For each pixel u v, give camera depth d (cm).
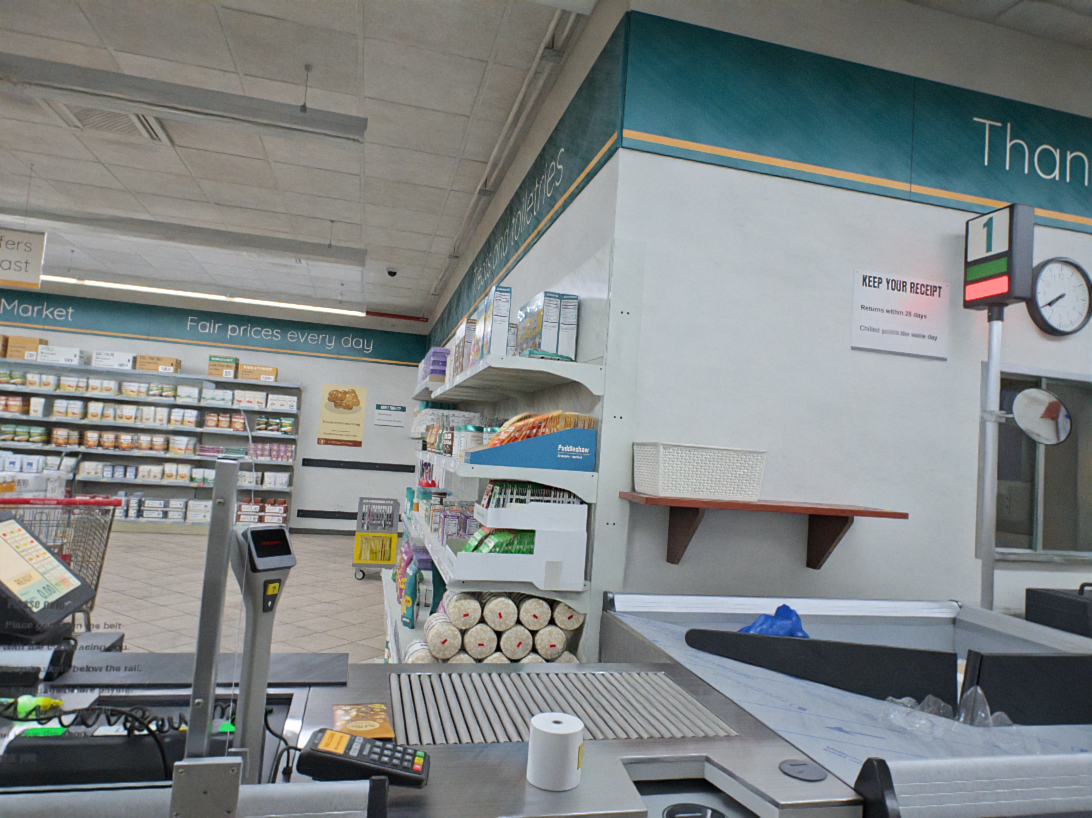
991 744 165.4
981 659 183.0
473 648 220.3
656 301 242.0
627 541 235.2
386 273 788.1
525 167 408.5
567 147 308.5
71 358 880.3
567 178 303.5
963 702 180.9
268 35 329.3
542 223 343.9
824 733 136.7
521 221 397.7
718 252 248.7
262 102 344.2
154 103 332.1
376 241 662.2
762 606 233.4
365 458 999.9
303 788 85.3
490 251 502.4
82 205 618.0
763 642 188.0
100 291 927.7
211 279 891.7
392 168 480.2
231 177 520.7
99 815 79.1
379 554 702.8
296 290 920.9
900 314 265.8
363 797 86.2
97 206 618.2
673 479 217.2
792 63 258.2
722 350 247.2
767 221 254.1
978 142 277.3
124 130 445.1
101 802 79.7
